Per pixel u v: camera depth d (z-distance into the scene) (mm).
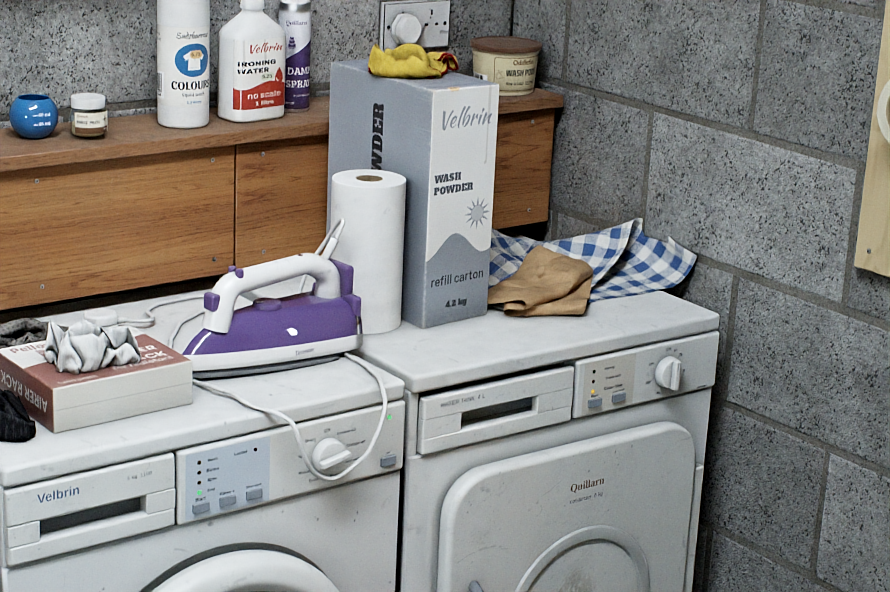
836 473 2766
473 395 2561
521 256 2995
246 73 2764
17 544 2163
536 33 3180
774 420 2856
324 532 2462
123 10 2755
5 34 2649
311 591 2408
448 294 2700
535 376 2624
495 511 2608
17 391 2301
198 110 2731
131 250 2698
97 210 2644
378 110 2680
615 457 2726
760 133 2786
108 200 2651
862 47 2602
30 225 2585
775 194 2781
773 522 2891
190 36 2688
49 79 2711
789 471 2845
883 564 2717
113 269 2688
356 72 2706
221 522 2350
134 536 2276
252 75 2771
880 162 2579
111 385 2266
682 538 2869
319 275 2536
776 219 2787
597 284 2939
